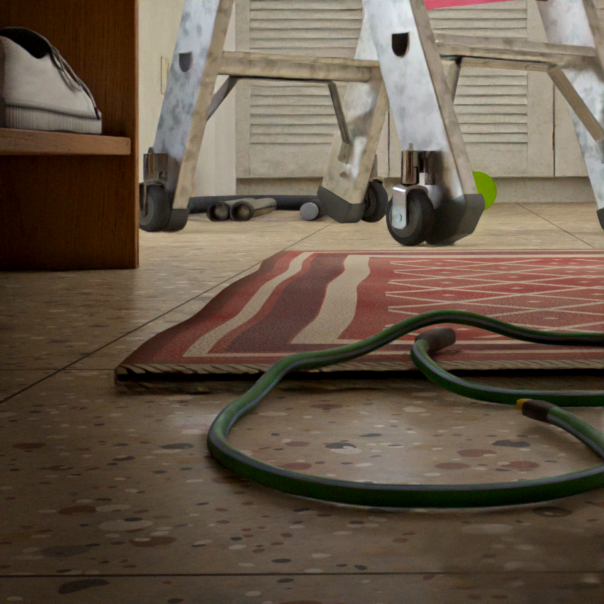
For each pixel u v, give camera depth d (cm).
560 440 58.7
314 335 86.6
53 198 154.5
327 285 121.5
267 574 39.7
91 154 144.5
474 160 401.8
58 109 136.7
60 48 154.7
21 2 154.6
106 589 38.4
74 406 67.4
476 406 67.0
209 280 139.7
